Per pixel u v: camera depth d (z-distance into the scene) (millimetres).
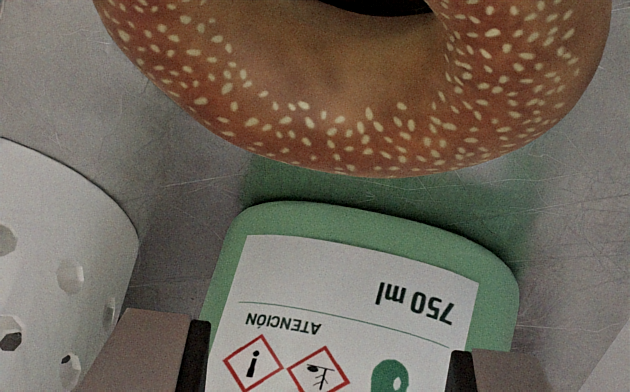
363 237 371
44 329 387
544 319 410
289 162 295
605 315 398
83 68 354
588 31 245
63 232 398
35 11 336
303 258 369
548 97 255
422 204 369
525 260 381
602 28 249
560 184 342
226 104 282
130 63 345
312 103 282
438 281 365
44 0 331
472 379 126
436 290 364
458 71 255
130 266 431
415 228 372
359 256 367
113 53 343
